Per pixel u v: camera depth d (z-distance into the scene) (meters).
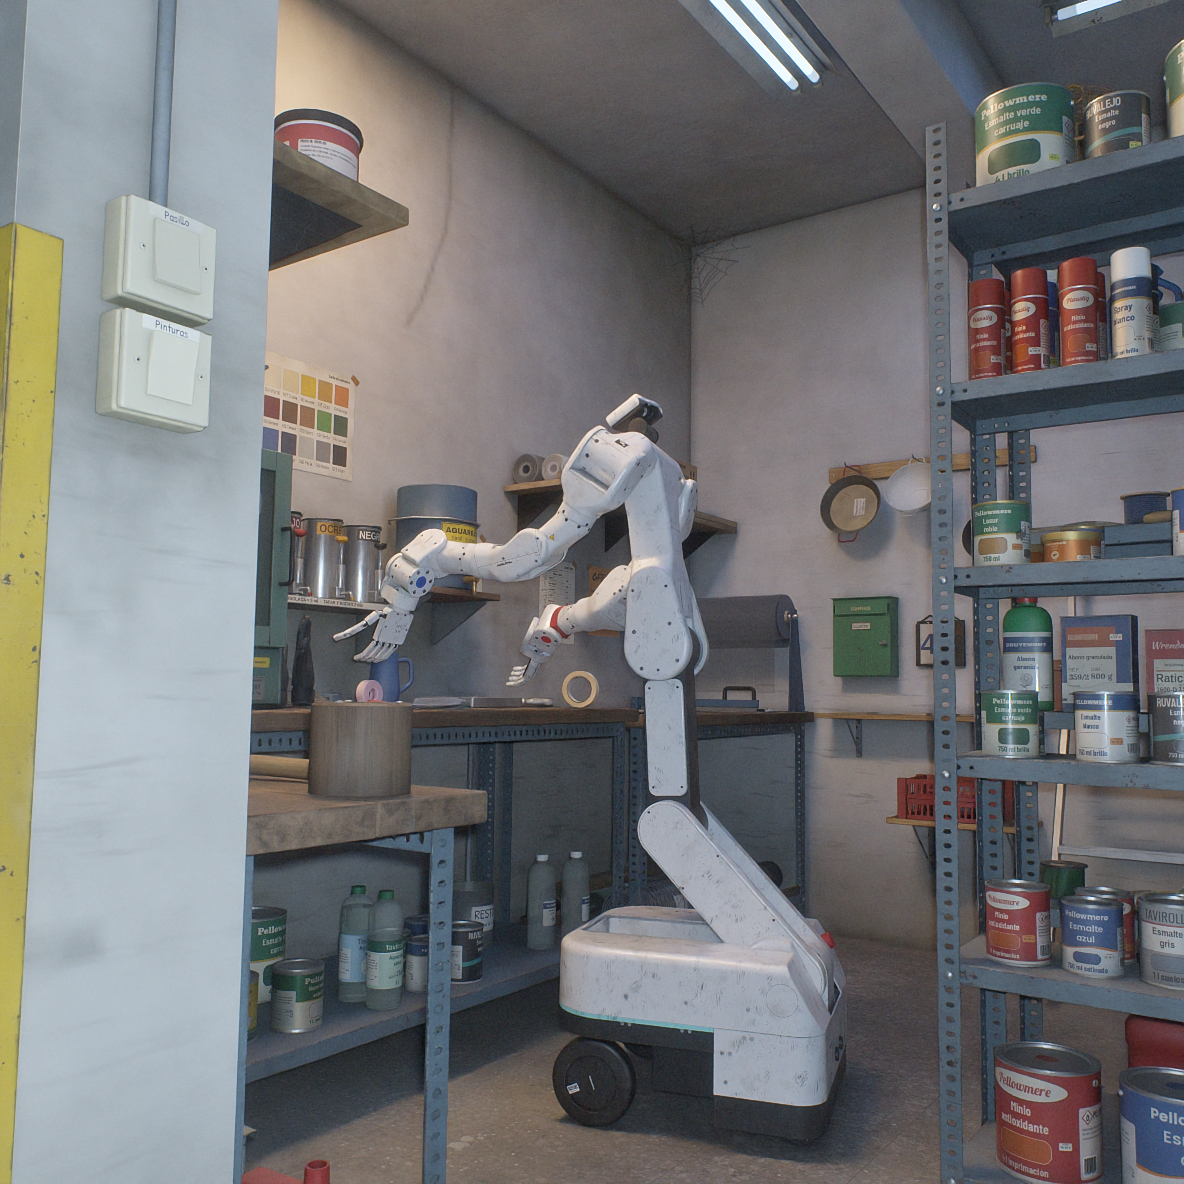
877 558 4.186
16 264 0.874
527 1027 2.984
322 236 1.238
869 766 4.141
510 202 3.744
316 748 1.288
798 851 4.224
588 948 2.334
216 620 1.018
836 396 4.336
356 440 3.117
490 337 3.628
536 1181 2.047
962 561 3.996
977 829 2.139
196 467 1.006
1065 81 3.464
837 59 3.360
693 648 2.546
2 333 0.868
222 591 1.025
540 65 3.413
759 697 4.431
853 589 4.232
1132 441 3.694
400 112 3.317
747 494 4.534
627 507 2.581
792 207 4.384
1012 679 2.203
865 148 3.904
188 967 0.980
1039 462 3.865
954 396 1.973
